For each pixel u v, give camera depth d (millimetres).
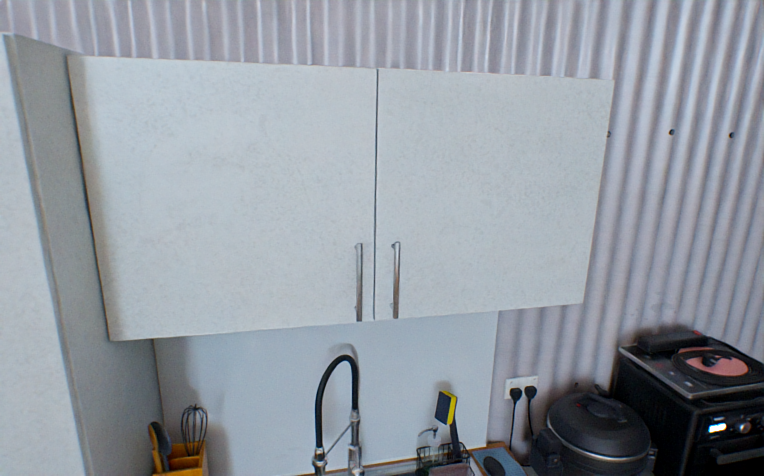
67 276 733
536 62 1286
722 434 1331
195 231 879
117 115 797
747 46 1427
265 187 888
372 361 1395
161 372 1253
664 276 1591
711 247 1627
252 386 1326
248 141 859
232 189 875
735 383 1326
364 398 1424
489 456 1502
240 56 1106
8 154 622
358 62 1187
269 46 1120
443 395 1359
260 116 852
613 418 1387
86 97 780
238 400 1328
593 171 1046
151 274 881
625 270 1545
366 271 982
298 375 1351
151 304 896
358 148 910
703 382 1338
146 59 785
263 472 1411
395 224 970
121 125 803
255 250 916
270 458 1403
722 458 1287
